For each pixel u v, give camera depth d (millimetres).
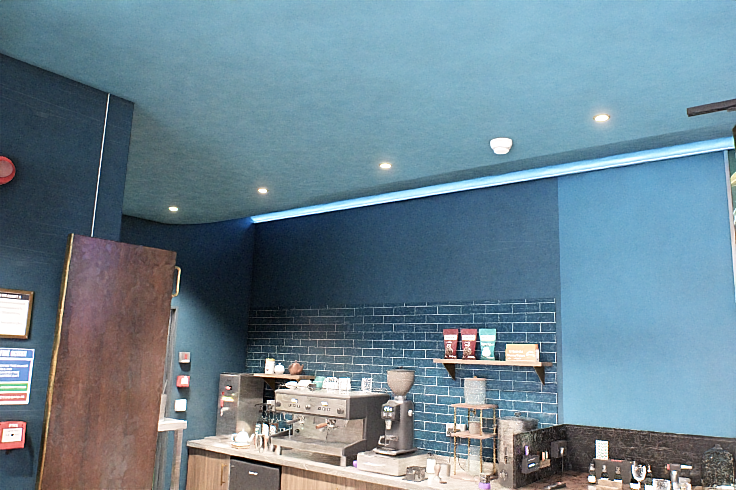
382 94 2448
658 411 3478
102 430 2279
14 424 2055
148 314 2463
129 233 4861
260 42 2059
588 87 2319
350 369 4917
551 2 1770
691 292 3475
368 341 4852
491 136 2876
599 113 2561
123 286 2383
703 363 3376
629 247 3733
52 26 1981
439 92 2412
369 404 4389
